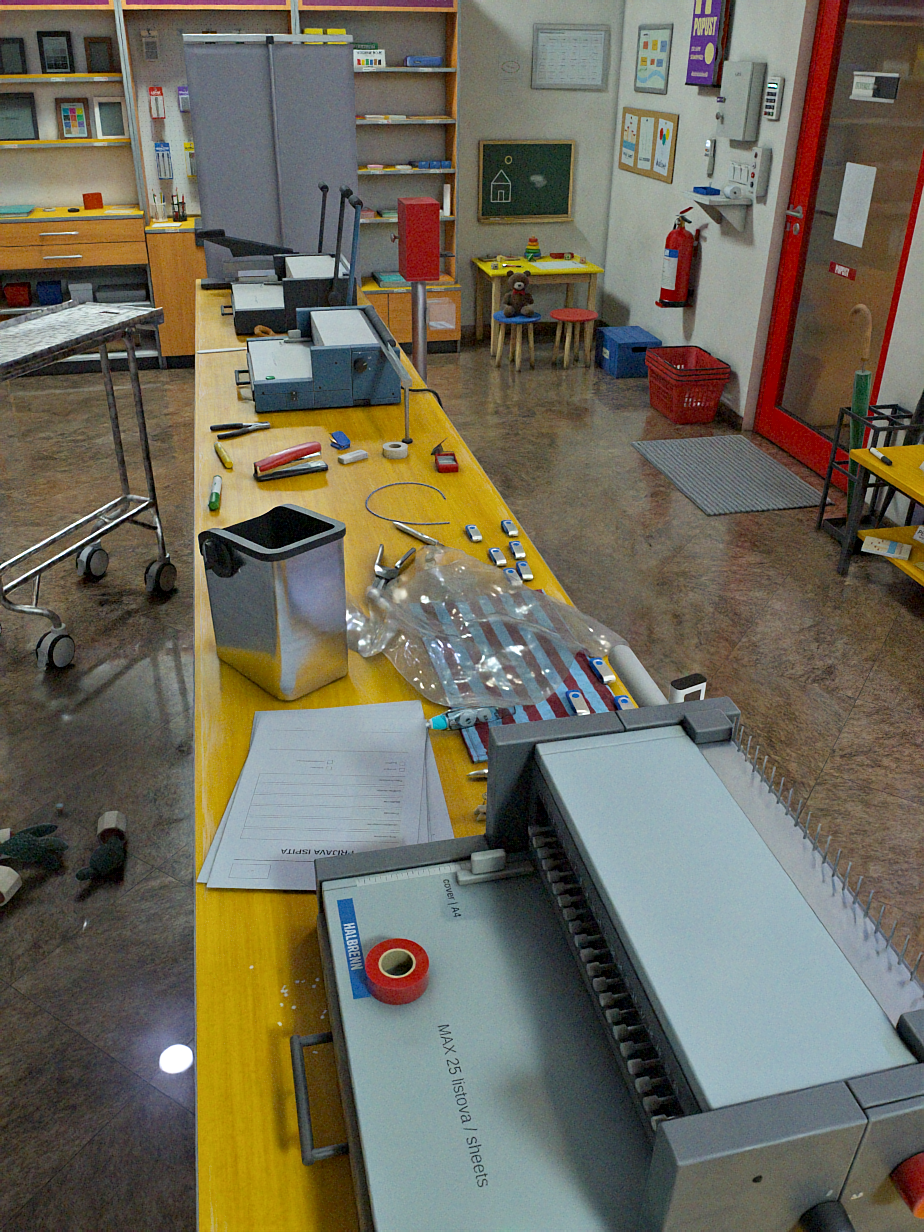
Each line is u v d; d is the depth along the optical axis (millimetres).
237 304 2954
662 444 4720
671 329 5574
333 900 883
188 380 5579
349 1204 729
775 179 4368
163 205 5554
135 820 2418
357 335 2368
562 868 874
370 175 5844
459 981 808
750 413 4886
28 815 2428
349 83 3604
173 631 3197
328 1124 784
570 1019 776
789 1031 620
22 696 2871
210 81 3488
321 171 3728
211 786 1144
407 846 940
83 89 5302
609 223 6283
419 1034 763
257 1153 762
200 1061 832
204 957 929
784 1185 579
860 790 2539
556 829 830
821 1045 611
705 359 5111
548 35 5679
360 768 1168
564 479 4344
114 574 3536
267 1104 799
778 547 3775
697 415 4994
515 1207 647
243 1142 770
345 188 2679
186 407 5163
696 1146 550
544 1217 642
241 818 1090
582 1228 636
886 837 2387
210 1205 726
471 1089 723
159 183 5598
